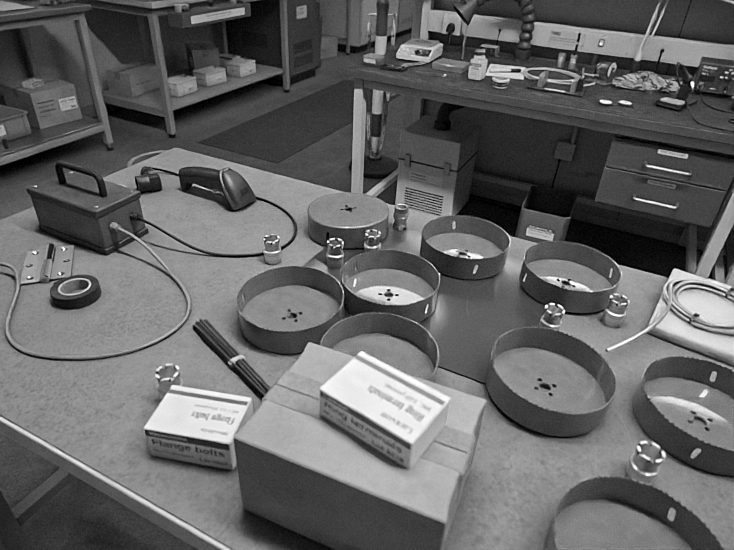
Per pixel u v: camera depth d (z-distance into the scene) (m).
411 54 2.315
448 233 1.023
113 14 3.730
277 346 0.729
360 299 0.779
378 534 0.467
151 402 0.657
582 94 1.975
